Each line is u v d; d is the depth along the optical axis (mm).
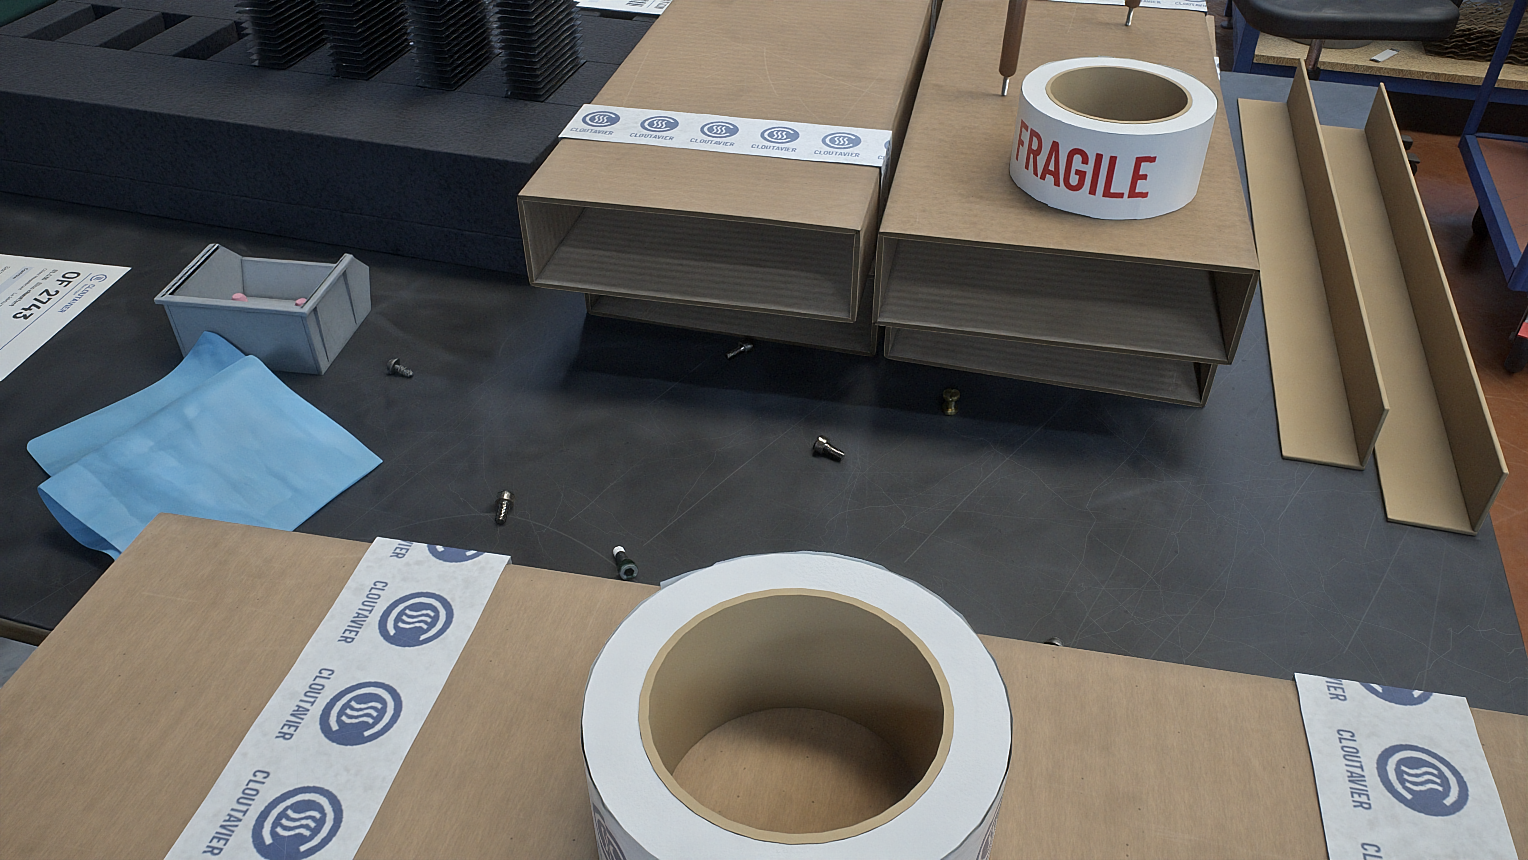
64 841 325
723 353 765
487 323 793
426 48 868
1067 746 349
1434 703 360
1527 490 1961
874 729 351
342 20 871
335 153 821
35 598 600
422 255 855
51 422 711
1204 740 351
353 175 828
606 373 748
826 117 754
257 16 892
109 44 956
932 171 695
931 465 678
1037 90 662
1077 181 642
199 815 331
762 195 671
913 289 703
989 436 698
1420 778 339
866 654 334
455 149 795
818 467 677
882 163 702
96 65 911
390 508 651
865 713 350
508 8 818
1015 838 325
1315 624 583
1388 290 816
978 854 284
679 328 788
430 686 366
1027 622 585
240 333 736
